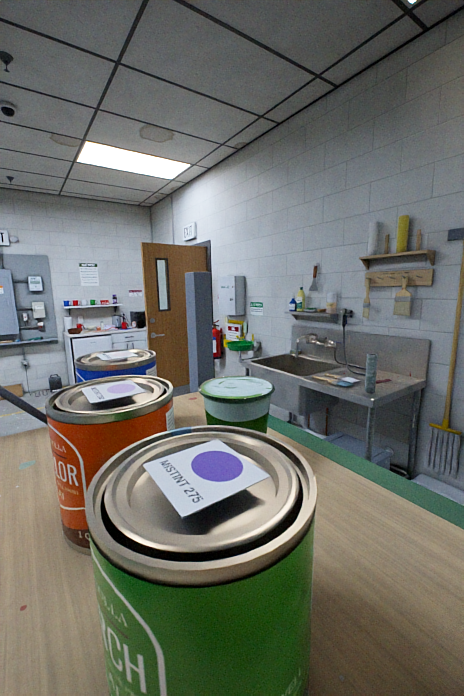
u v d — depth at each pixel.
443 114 1.767
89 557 0.251
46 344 4.810
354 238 2.318
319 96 2.382
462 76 1.674
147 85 2.209
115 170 3.754
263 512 0.137
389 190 2.067
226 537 0.117
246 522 0.131
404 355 2.100
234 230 3.523
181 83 2.197
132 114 2.570
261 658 0.114
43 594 0.221
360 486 0.333
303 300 2.702
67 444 0.237
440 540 0.260
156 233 5.358
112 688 0.134
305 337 2.541
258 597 0.109
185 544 0.111
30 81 2.132
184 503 0.130
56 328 4.874
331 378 2.104
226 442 0.190
